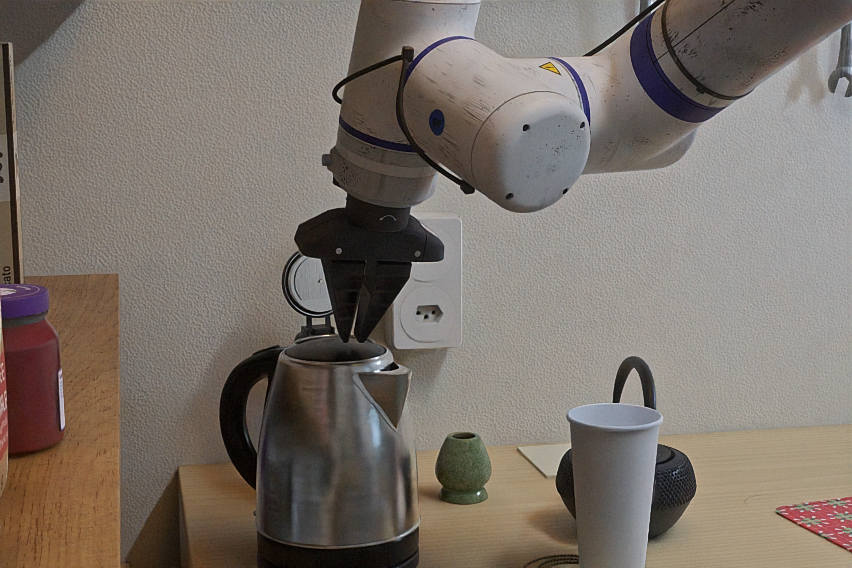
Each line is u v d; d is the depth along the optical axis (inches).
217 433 70.37
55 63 66.06
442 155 46.20
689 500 58.83
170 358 69.32
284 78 68.27
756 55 43.57
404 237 52.44
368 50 48.55
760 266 74.77
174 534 70.75
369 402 53.82
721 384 75.40
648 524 54.21
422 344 69.50
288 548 54.20
